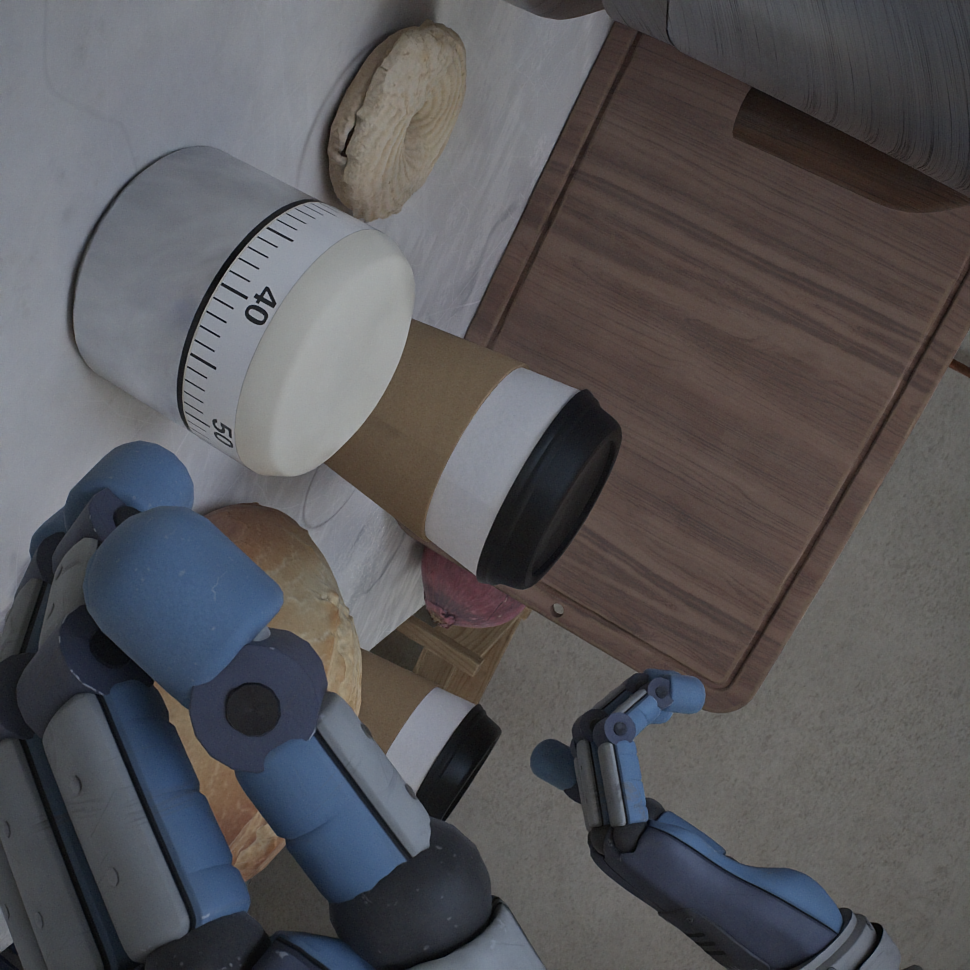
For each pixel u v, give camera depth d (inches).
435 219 15.95
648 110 18.47
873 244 17.57
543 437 11.68
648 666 19.71
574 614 20.04
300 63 10.58
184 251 8.73
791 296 18.10
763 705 76.97
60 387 9.75
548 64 16.79
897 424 17.80
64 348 9.52
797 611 18.72
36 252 8.52
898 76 8.32
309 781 4.46
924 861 75.03
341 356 8.93
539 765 17.18
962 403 67.64
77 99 8.03
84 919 4.68
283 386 8.62
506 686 84.26
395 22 11.84
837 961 14.09
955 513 69.26
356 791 4.50
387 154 11.84
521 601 20.35
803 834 77.99
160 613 4.39
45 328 9.13
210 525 4.71
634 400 19.19
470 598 24.07
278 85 10.44
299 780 4.45
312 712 4.48
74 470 10.66
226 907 4.40
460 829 88.90
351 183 11.82
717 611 19.17
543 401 12.05
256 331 8.52
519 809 86.37
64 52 7.64
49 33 7.40
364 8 11.10
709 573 19.14
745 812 79.29
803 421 18.30
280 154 11.15
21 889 4.95
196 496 13.47
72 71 7.82
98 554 4.54
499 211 18.34
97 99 8.24
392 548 23.23
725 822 80.06
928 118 8.47
